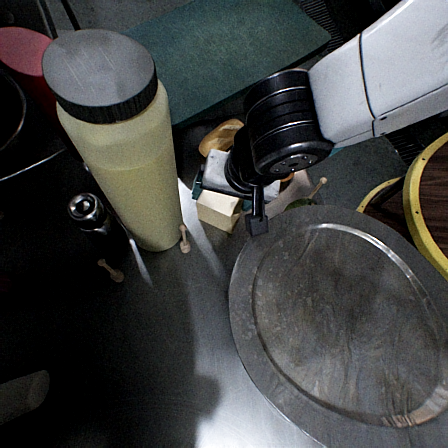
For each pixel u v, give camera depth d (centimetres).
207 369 45.0
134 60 23.1
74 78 21.9
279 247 38.0
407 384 32.1
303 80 21.8
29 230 53.2
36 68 37.2
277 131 21.8
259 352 32.0
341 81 19.4
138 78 22.3
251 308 34.0
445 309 35.2
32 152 60.6
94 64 22.7
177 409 42.5
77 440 40.8
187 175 60.2
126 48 23.7
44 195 56.5
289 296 35.3
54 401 42.3
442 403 31.4
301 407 29.8
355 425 29.7
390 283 36.7
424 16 17.5
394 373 32.3
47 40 39.2
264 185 31.6
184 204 57.3
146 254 52.5
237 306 34.0
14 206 55.1
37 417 41.7
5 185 57.0
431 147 61.5
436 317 34.9
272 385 30.5
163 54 58.1
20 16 76.1
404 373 32.5
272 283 35.9
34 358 44.5
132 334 46.6
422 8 17.6
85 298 48.6
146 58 23.3
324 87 20.3
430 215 54.5
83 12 215.4
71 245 52.4
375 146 178.9
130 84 22.0
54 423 41.4
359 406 30.8
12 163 59.2
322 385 31.3
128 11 221.2
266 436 41.7
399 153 178.1
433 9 17.4
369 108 18.5
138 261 51.8
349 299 35.5
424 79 17.2
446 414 31.0
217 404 43.0
